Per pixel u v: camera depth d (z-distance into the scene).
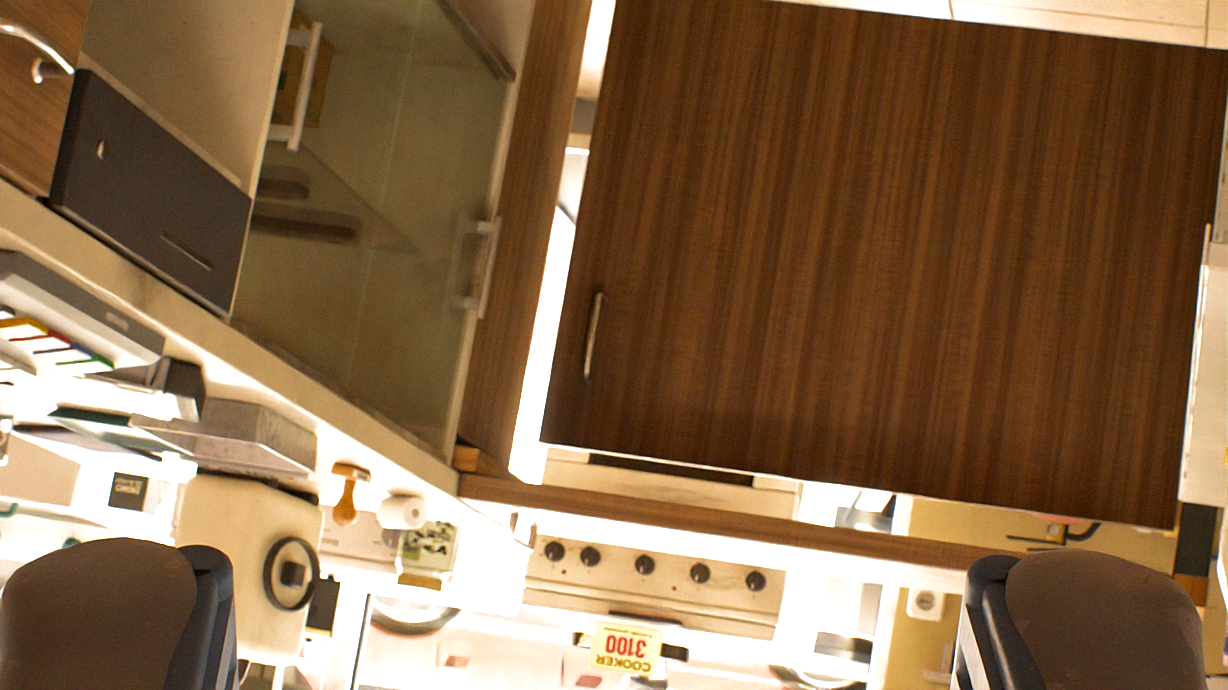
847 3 4.236
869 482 3.720
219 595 0.151
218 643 0.148
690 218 3.850
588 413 3.821
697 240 3.841
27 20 2.111
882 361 3.752
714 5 3.909
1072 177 3.751
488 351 3.667
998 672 0.148
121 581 0.147
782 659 5.294
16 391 3.206
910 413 3.729
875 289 3.775
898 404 3.735
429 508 3.715
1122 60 3.771
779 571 4.959
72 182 2.243
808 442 3.749
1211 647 5.441
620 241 3.864
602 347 3.837
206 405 2.936
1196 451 2.729
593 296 3.855
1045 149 3.767
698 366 3.803
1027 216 3.752
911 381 3.738
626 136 3.895
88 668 0.141
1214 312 2.086
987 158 3.781
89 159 2.271
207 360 2.662
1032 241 3.744
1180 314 3.681
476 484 3.556
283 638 3.719
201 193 2.531
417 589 3.766
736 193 3.844
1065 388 3.692
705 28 3.905
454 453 3.570
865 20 3.859
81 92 2.249
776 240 3.818
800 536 3.455
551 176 3.878
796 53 3.869
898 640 5.574
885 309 3.766
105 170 2.307
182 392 2.678
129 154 2.353
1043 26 4.174
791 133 3.846
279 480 3.695
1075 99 3.773
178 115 2.732
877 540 3.434
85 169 2.265
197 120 2.726
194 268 2.539
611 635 5.071
